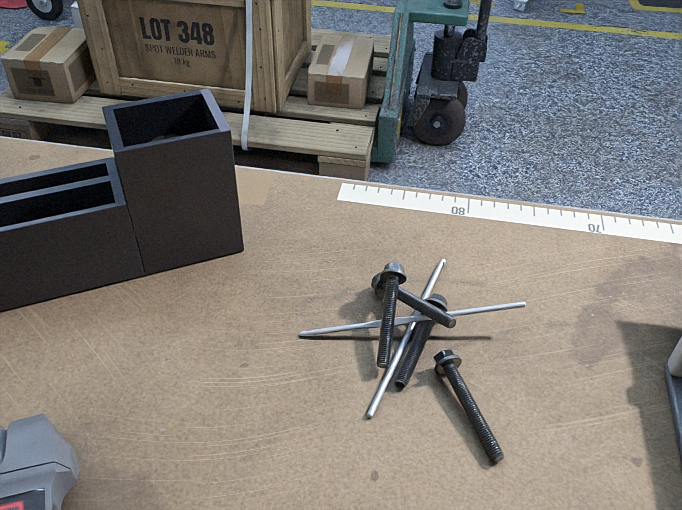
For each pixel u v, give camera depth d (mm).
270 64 1944
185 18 1910
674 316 428
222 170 415
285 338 408
